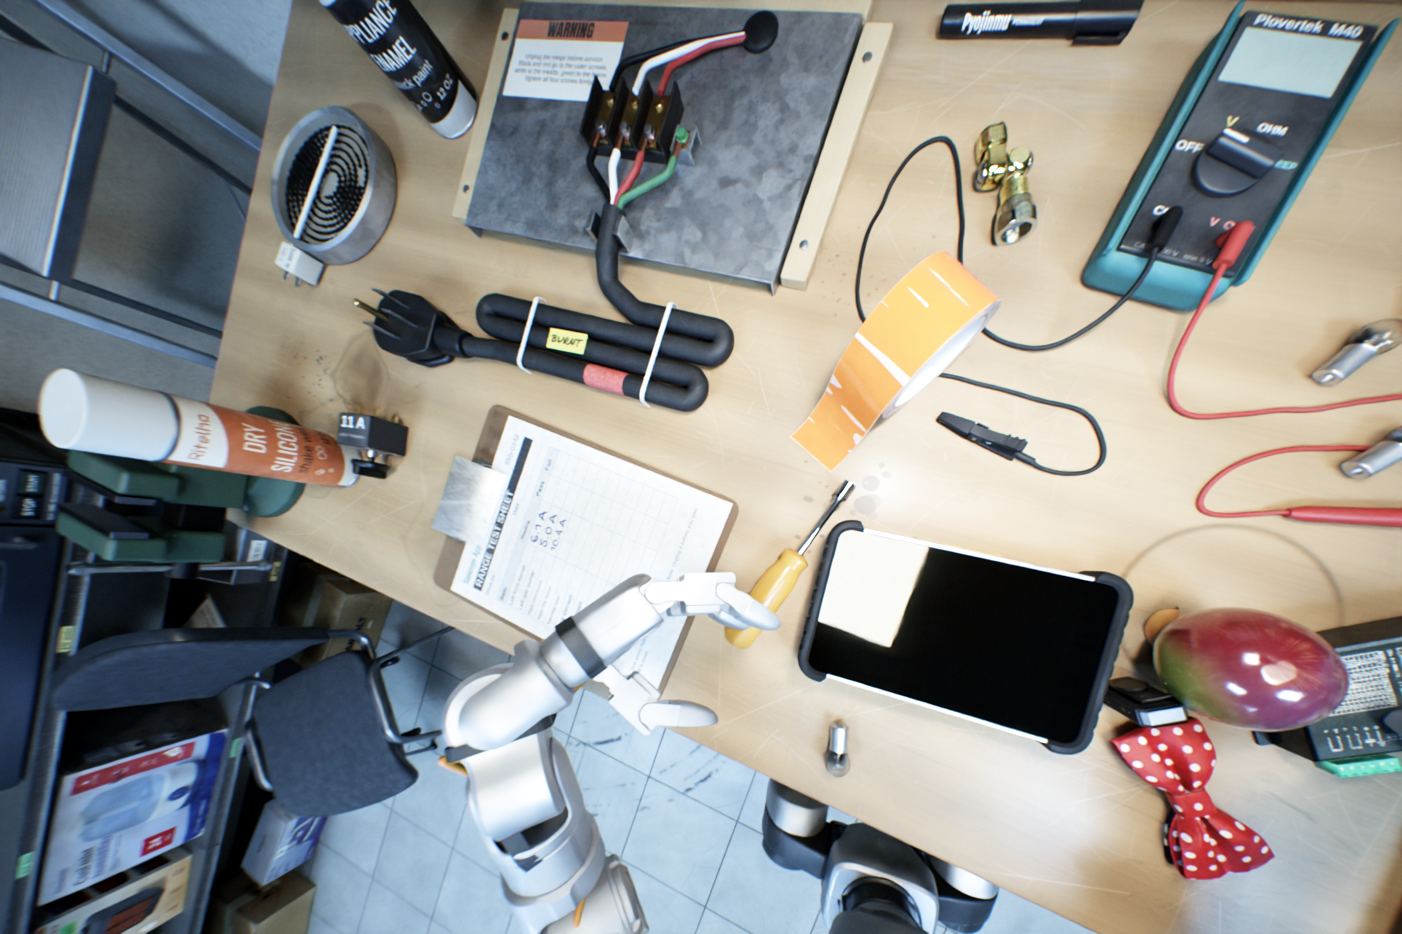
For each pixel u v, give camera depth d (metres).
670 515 0.414
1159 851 0.325
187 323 1.035
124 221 1.050
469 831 1.598
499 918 1.571
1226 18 0.305
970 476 0.352
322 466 0.478
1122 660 0.328
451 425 0.484
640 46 0.396
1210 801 0.300
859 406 0.324
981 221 0.347
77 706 0.911
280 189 0.512
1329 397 0.295
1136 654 0.326
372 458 0.483
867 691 0.376
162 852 1.233
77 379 0.324
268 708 1.176
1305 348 0.298
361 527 0.521
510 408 0.464
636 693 0.277
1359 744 0.271
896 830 0.372
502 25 0.439
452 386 0.483
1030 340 0.340
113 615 1.256
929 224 0.356
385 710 1.054
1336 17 0.291
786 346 0.388
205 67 0.805
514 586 0.461
